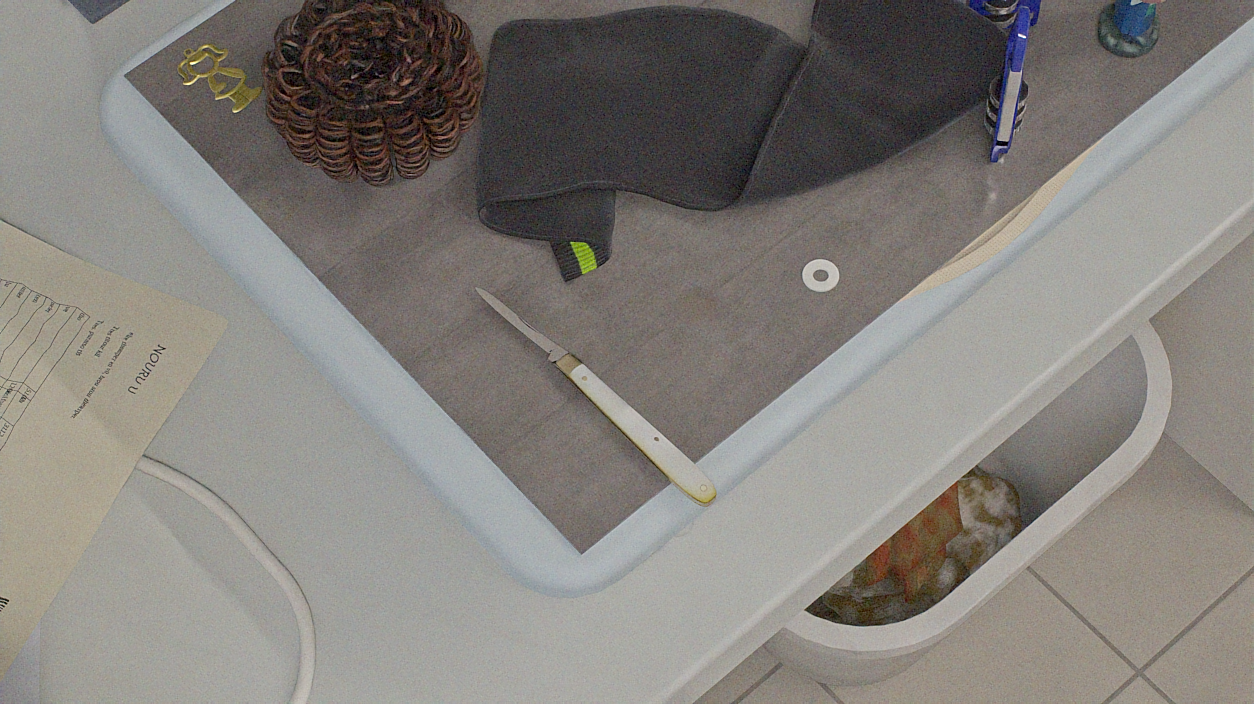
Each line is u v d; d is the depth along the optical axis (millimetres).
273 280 917
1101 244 1017
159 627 944
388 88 908
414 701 924
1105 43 952
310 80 911
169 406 989
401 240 921
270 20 977
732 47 959
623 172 922
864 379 900
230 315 1014
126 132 955
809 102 931
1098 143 935
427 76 909
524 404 883
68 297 1018
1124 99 942
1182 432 1958
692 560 950
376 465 976
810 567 947
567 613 941
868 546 974
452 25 919
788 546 952
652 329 897
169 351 1005
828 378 888
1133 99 942
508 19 973
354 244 921
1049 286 1007
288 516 966
